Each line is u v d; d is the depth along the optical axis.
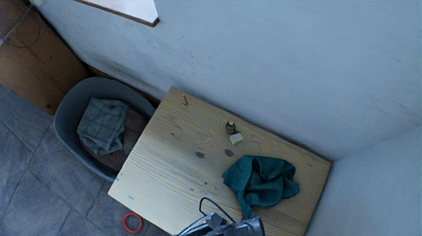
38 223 1.383
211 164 0.933
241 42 0.573
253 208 0.872
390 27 0.315
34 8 1.000
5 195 1.441
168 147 0.957
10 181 1.483
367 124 0.593
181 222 0.855
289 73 0.588
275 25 0.462
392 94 0.441
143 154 0.946
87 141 1.479
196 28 0.608
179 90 1.044
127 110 1.601
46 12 1.041
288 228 0.842
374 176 0.587
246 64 0.652
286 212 0.864
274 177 0.864
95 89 1.601
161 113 1.007
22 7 0.941
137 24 0.734
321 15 0.379
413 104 0.424
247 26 0.508
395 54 0.353
